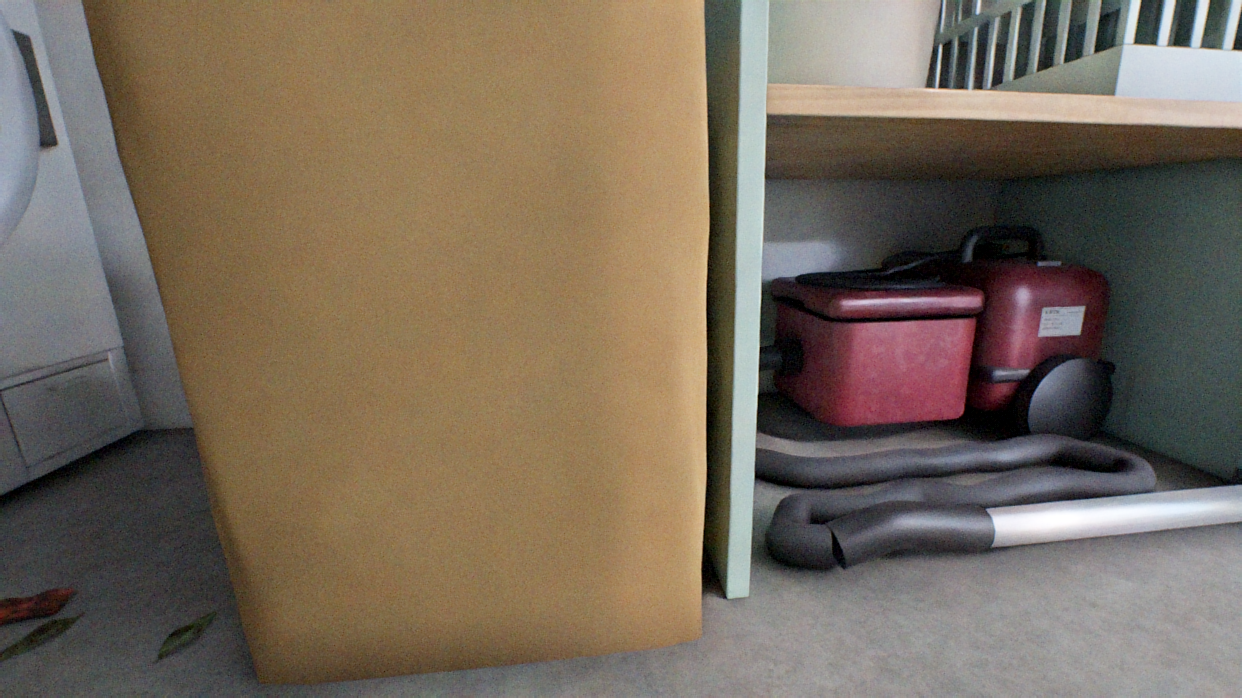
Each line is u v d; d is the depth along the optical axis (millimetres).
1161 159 567
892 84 460
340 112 258
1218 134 400
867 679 338
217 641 377
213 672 349
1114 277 692
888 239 892
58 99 687
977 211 900
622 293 301
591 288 298
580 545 340
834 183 855
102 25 238
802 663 352
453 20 256
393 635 338
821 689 331
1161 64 379
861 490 579
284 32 247
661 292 304
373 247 278
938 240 904
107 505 572
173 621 397
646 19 267
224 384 287
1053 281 634
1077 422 653
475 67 261
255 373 287
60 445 634
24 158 558
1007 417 781
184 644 374
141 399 786
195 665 355
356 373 294
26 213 604
